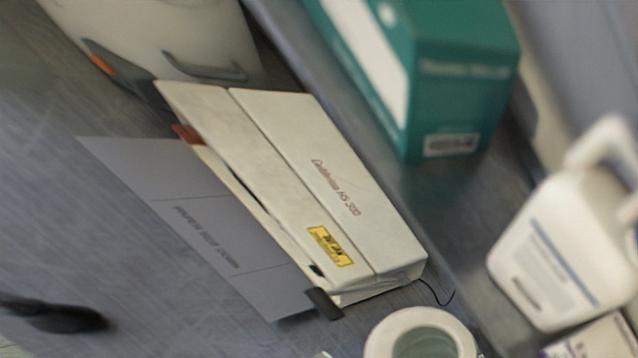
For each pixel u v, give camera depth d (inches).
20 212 22.43
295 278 26.13
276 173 23.69
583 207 9.62
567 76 14.42
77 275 22.68
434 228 13.91
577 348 14.01
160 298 23.94
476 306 14.20
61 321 20.82
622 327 16.23
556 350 14.36
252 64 26.06
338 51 13.01
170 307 24.05
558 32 13.88
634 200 9.61
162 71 23.99
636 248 10.25
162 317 23.77
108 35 22.51
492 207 16.04
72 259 22.76
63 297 22.25
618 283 10.51
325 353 27.69
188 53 23.26
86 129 24.55
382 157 13.36
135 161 23.58
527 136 17.03
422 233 13.58
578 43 13.53
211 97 23.00
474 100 13.01
